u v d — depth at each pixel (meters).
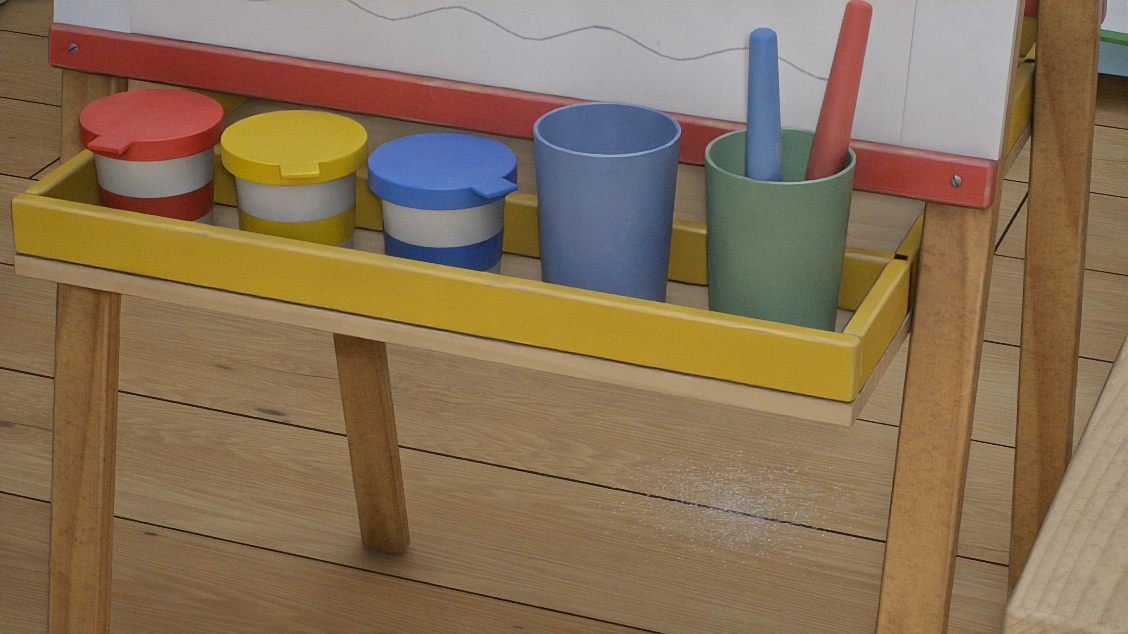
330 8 1.411
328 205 1.364
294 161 1.343
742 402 1.275
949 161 1.302
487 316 1.309
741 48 1.334
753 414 2.234
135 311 2.406
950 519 1.360
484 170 1.334
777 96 1.225
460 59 1.390
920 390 1.350
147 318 2.393
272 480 2.124
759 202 1.250
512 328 1.306
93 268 1.388
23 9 3.161
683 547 2.034
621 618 1.941
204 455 2.161
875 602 1.964
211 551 2.021
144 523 2.062
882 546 2.038
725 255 1.276
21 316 2.394
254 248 1.344
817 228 1.259
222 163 1.369
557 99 1.370
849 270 1.338
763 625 1.934
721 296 1.289
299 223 1.362
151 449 2.169
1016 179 2.709
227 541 2.039
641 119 1.334
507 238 1.404
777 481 2.129
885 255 1.333
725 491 2.114
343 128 1.385
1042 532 1.077
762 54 1.210
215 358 2.321
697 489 2.116
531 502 2.095
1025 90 1.559
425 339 1.328
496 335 1.311
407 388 2.272
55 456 1.549
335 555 2.019
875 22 1.307
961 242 1.325
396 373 2.297
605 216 1.288
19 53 3.022
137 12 1.453
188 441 2.182
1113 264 2.520
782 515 2.080
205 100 1.420
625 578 1.992
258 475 2.131
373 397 1.927
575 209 1.290
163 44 1.444
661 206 1.299
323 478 2.127
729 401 1.278
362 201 1.428
